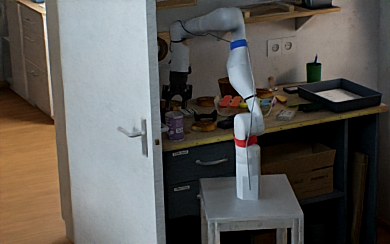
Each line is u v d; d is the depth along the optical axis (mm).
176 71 4239
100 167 4370
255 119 3866
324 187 4767
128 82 3949
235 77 3903
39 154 6840
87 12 4196
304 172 4902
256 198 3946
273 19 4755
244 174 3917
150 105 3808
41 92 7533
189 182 4374
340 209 4838
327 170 4750
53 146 6990
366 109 4655
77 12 4295
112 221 4354
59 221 5742
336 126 4751
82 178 4591
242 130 3854
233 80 3911
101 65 4163
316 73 5037
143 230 4070
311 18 4927
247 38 4955
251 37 4963
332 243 4954
